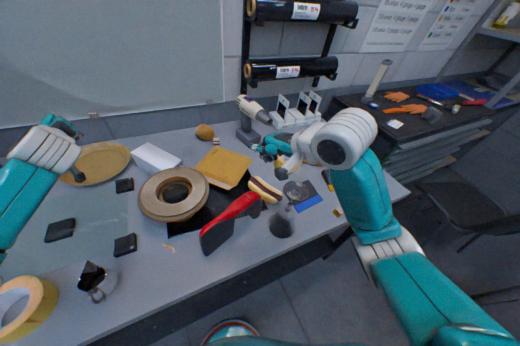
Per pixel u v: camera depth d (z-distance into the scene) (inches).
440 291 6.88
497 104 57.79
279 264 47.87
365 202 9.38
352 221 10.89
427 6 42.01
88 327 16.95
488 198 56.29
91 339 16.75
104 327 17.06
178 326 37.90
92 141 32.90
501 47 68.41
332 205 28.82
